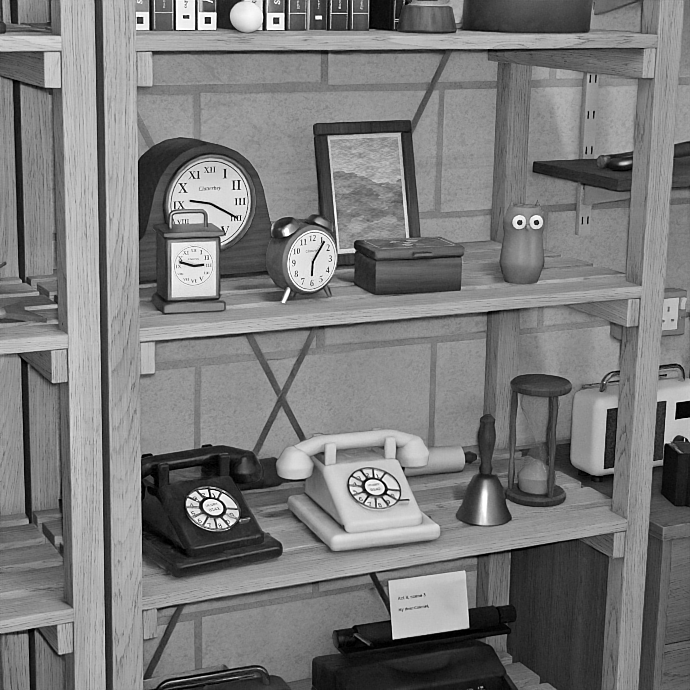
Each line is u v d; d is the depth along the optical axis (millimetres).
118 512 2149
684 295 3017
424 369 2850
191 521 2296
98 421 2108
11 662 2569
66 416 2102
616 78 2899
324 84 2646
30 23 2341
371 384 2808
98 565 2153
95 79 2008
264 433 2728
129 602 2186
